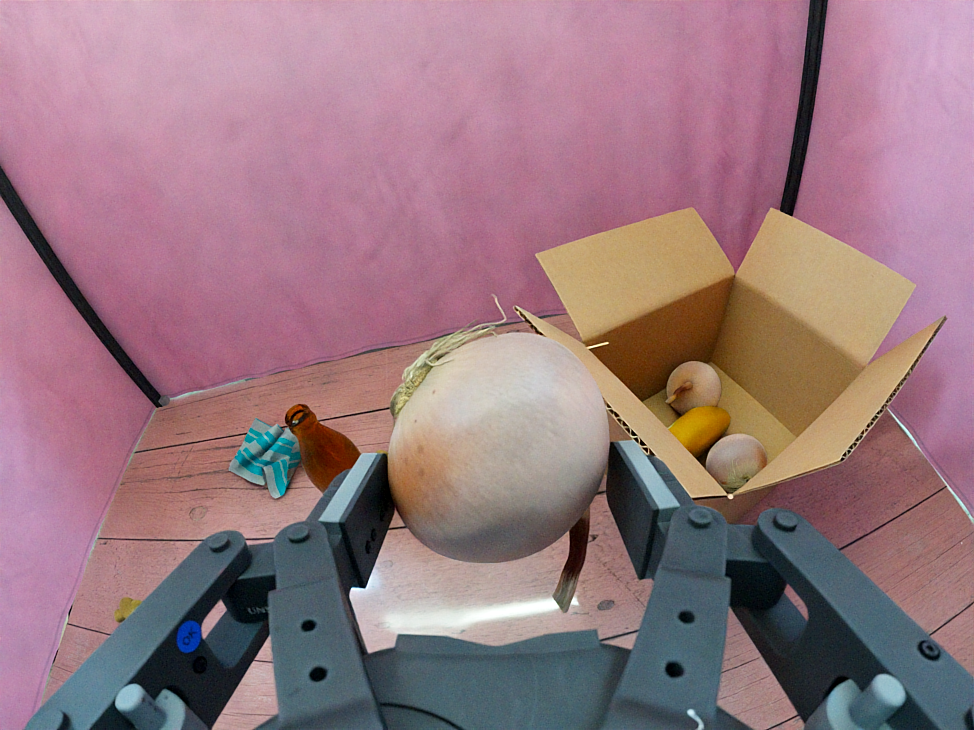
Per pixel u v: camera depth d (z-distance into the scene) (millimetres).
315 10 321
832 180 421
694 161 497
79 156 360
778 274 375
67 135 333
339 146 451
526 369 94
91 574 421
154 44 296
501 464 84
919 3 173
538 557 392
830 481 359
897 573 254
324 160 462
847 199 404
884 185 326
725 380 502
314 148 449
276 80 376
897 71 240
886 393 165
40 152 333
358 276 597
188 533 470
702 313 446
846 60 302
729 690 246
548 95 428
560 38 373
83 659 316
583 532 118
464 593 376
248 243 527
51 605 344
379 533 103
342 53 366
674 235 426
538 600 358
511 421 86
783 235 365
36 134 314
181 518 491
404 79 403
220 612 379
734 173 509
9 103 268
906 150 273
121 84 316
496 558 95
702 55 381
